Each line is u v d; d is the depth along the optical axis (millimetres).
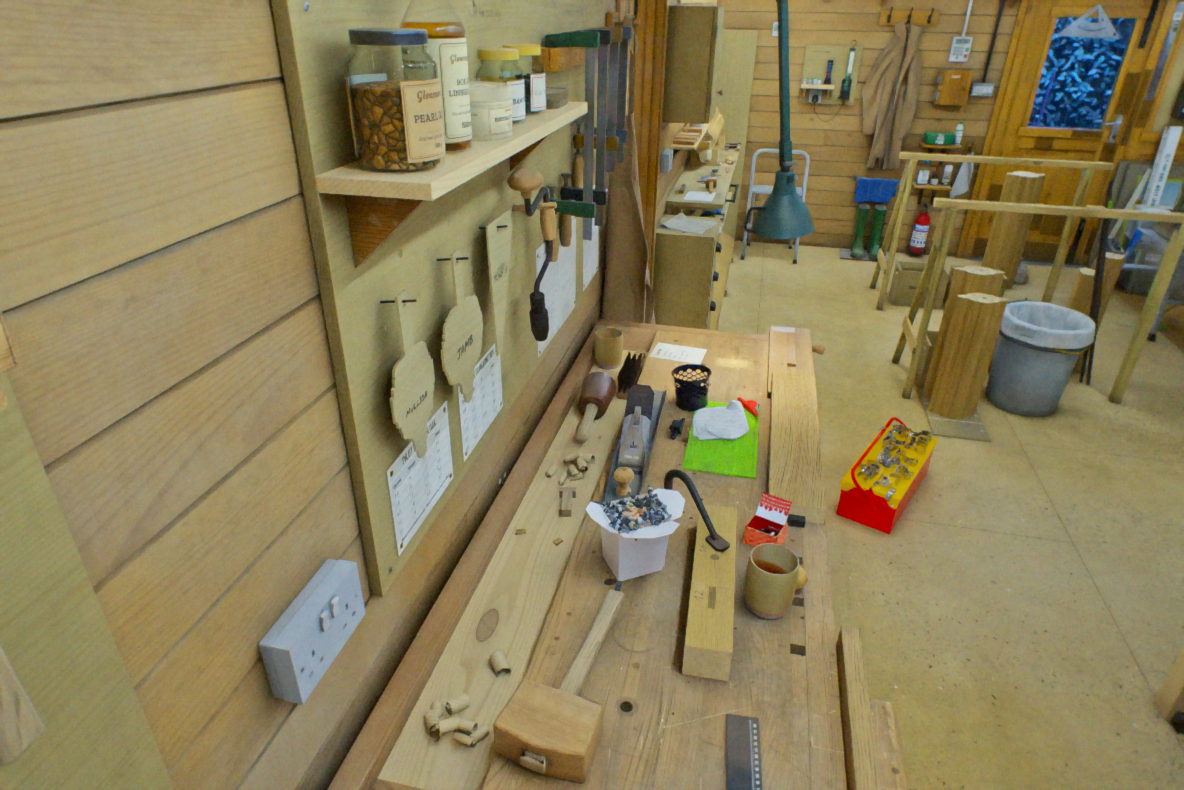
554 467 1655
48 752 539
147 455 624
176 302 635
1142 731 2071
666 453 1679
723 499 1527
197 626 711
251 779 828
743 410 1796
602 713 1017
